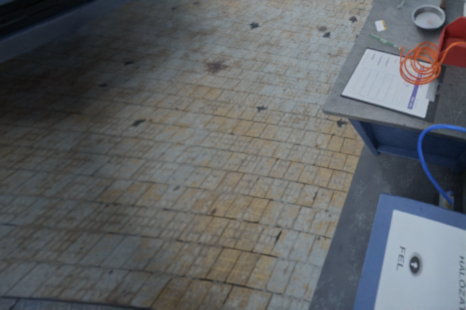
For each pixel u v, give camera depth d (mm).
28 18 1213
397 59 785
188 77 1744
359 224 1186
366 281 422
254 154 1400
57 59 1837
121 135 1491
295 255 1126
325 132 1476
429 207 461
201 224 1211
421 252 423
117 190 1317
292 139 1450
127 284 1110
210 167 1365
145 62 1826
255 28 2078
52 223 1253
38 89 1689
